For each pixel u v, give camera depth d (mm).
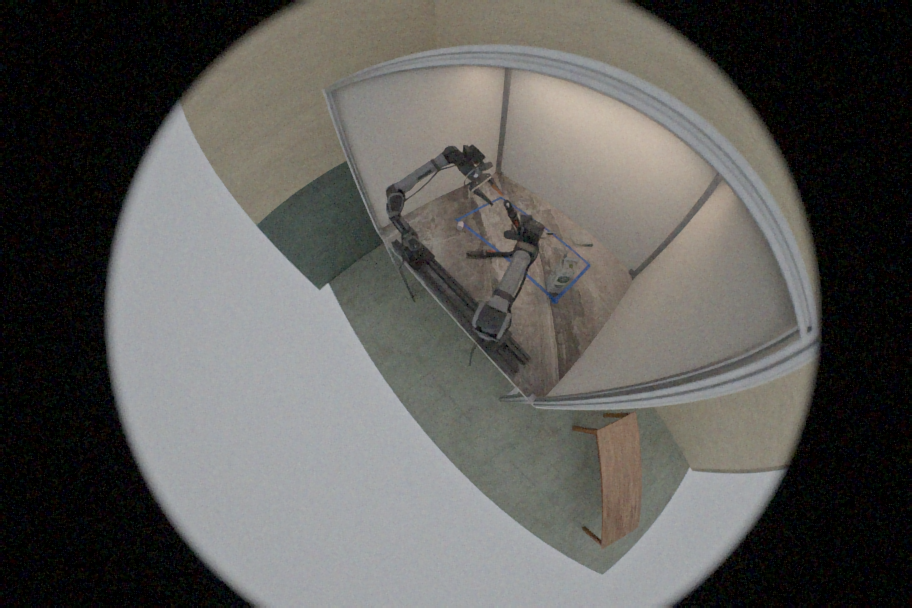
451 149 603
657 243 830
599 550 919
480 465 1466
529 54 76
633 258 1044
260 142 610
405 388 1721
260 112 423
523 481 1392
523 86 725
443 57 123
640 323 533
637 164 640
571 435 1530
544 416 1613
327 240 1749
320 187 1293
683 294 351
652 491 1132
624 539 912
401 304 2024
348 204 1630
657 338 366
